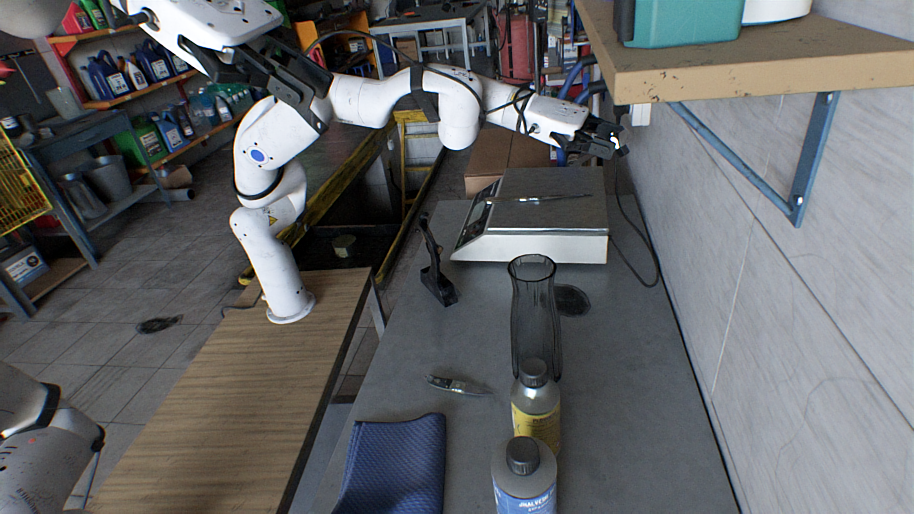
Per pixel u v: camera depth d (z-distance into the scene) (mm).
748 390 521
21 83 2980
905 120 281
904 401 286
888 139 296
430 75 777
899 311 289
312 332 1157
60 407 600
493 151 1456
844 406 347
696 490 567
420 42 7835
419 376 768
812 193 384
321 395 984
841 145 344
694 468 589
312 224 3276
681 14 311
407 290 970
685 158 751
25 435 574
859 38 288
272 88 452
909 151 279
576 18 1789
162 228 3316
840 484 354
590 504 566
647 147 1051
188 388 1043
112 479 868
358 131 4717
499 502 518
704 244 663
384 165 4727
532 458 488
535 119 823
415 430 669
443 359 794
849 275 337
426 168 4991
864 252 321
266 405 977
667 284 888
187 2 414
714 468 587
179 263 2871
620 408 675
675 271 825
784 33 322
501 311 882
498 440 653
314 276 1366
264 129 805
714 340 628
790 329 425
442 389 740
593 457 617
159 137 3714
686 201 750
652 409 668
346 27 7159
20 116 2890
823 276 370
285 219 1124
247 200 1012
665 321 812
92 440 621
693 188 711
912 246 278
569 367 749
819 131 361
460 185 3373
